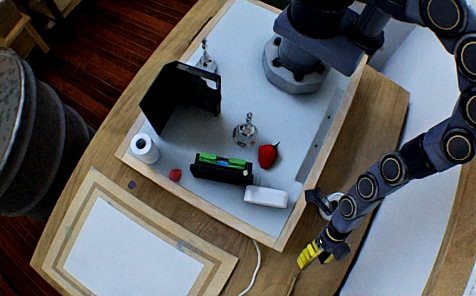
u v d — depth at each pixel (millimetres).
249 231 581
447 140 275
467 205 357
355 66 498
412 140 339
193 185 600
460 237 337
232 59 692
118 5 1865
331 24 475
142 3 1877
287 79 634
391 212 644
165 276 604
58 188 1026
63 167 1022
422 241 452
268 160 606
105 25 1805
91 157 683
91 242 609
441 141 288
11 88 739
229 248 648
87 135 1274
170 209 664
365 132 756
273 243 577
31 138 776
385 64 1395
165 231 636
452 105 556
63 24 1547
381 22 449
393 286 459
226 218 585
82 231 614
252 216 590
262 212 594
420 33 986
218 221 664
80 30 1785
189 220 660
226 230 660
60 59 1706
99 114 1611
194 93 590
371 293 519
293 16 502
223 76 677
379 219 689
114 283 586
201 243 635
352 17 524
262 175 616
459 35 226
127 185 671
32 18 1723
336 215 472
